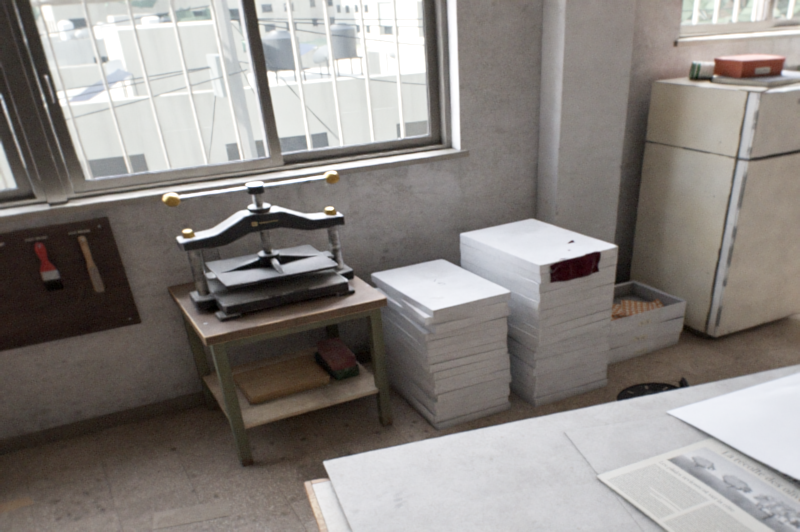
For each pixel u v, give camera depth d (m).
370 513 1.266
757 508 1.221
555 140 3.118
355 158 2.945
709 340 3.453
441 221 3.199
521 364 2.923
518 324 2.827
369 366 3.350
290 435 2.854
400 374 2.997
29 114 2.345
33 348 2.678
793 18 3.685
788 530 1.166
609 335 2.942
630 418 1.506
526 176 3.285
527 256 2.671
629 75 3.097
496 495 1.296
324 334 3.210
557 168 3.167
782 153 3.036
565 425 1.491
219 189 2.674
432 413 2.825
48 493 2.578
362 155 2.990
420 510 1.267
